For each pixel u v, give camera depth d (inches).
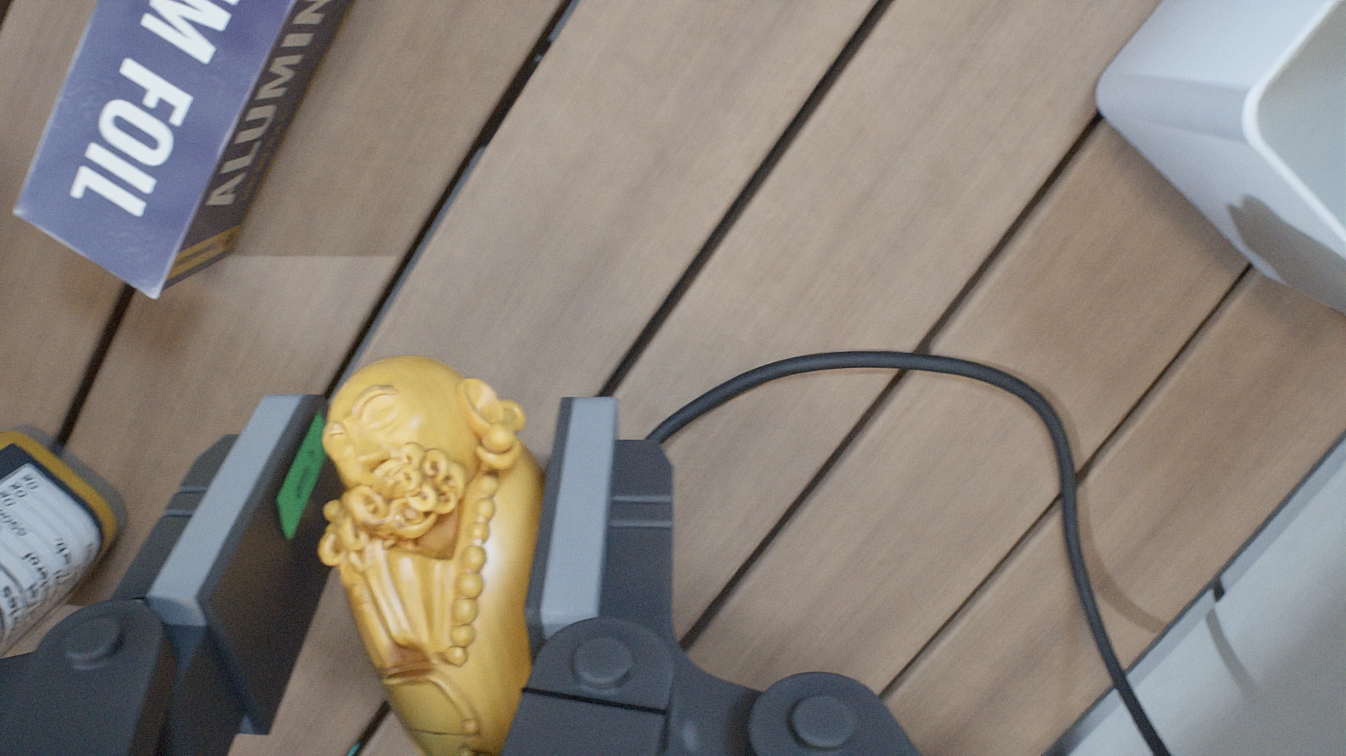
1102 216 13.43
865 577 15.37
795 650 15.83
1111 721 17.07
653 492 4.22
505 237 13.59
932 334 14.46
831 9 12.55
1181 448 14.64
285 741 16.59
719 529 15.10
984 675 16.04
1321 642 14.13
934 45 12.69
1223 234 13.49
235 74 10.73
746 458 14.70
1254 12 9.59
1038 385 14.28
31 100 12.89
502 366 14.22
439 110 12.99
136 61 10.65
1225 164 10.16
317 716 16.38
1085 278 13.73
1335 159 10.53
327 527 4.54
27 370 14.26
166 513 4.08
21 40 12.61
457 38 12.68
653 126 13.08
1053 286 13.78
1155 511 15.01
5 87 12.82
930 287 13.81
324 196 13.38
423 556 4.24
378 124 13.05
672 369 14.23
